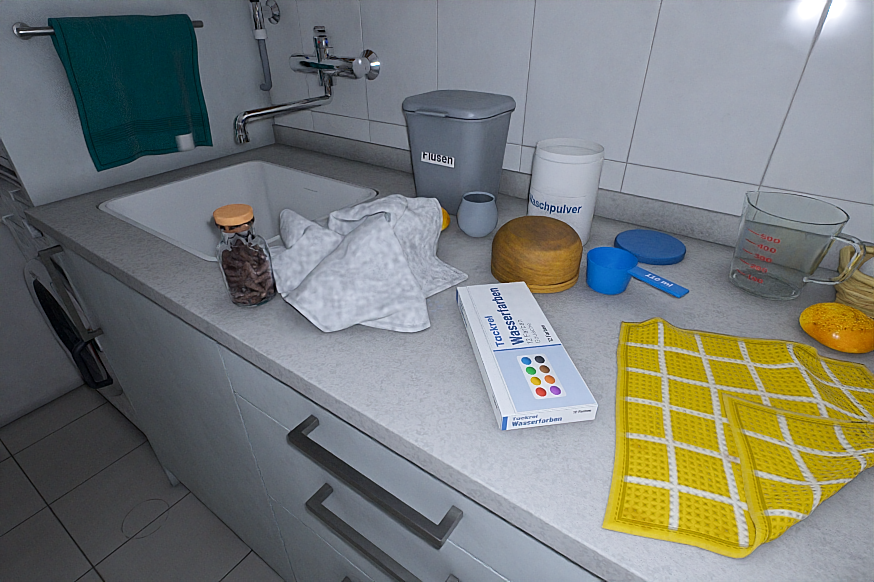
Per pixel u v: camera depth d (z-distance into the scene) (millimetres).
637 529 343
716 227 741
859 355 512
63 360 1680
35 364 1610
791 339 538
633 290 631
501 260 630
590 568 345
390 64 982
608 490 372
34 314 1562
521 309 556
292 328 560
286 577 1037
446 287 634
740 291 627
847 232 656
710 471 386
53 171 911
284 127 1253
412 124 800
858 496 366
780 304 600
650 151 761
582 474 385
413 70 956
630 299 612
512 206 891
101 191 974
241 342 541
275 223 1222
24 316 1540
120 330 929
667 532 341
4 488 1380
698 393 463
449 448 409
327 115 1157
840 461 385
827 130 620
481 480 381
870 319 516
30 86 843
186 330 695
